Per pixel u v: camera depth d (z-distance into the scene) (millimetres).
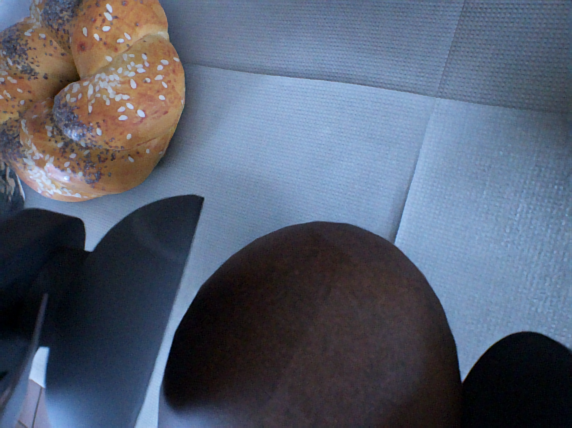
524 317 77
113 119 95
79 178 101
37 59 109
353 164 94
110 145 100
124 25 97
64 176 101
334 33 98
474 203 82
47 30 106
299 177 99
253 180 105
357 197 93
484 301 80
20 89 110
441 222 85
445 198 85
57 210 137
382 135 91
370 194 91
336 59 97
